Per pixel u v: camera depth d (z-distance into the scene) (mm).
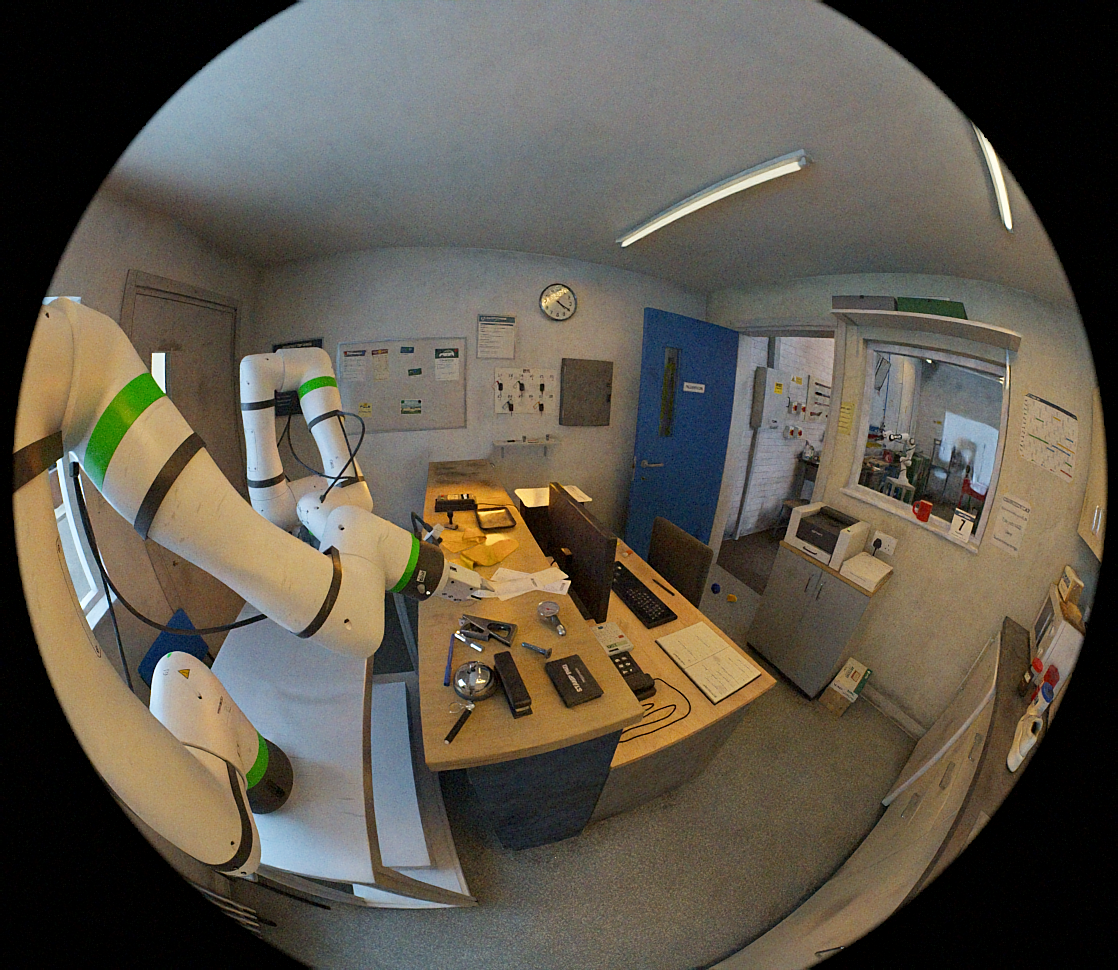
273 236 985
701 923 318
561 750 481
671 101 463
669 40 226
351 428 1834
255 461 665
